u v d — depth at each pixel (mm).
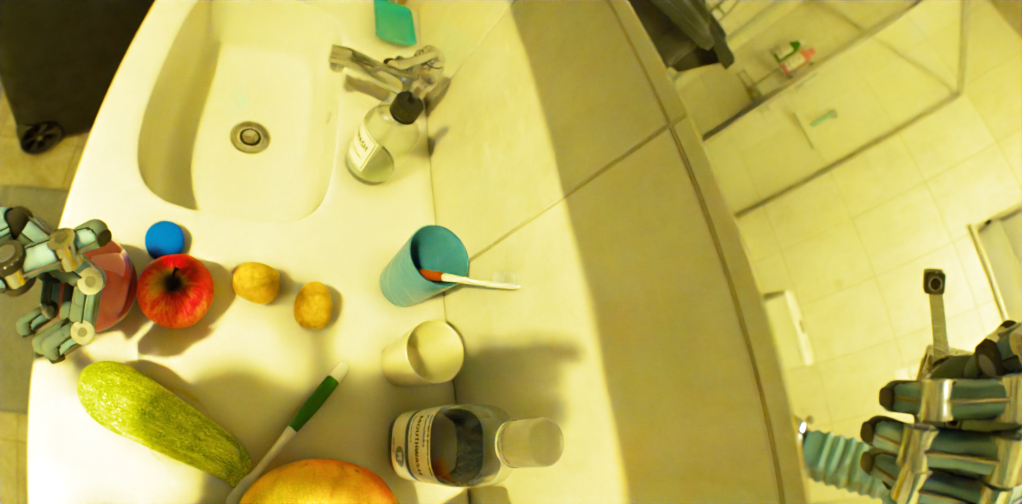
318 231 475
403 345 396
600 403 321
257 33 631
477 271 492
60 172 902
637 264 312
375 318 474
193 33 525
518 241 436
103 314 273
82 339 190
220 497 303
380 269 504
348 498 286
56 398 248
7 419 607
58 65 703
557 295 379
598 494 305
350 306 462
